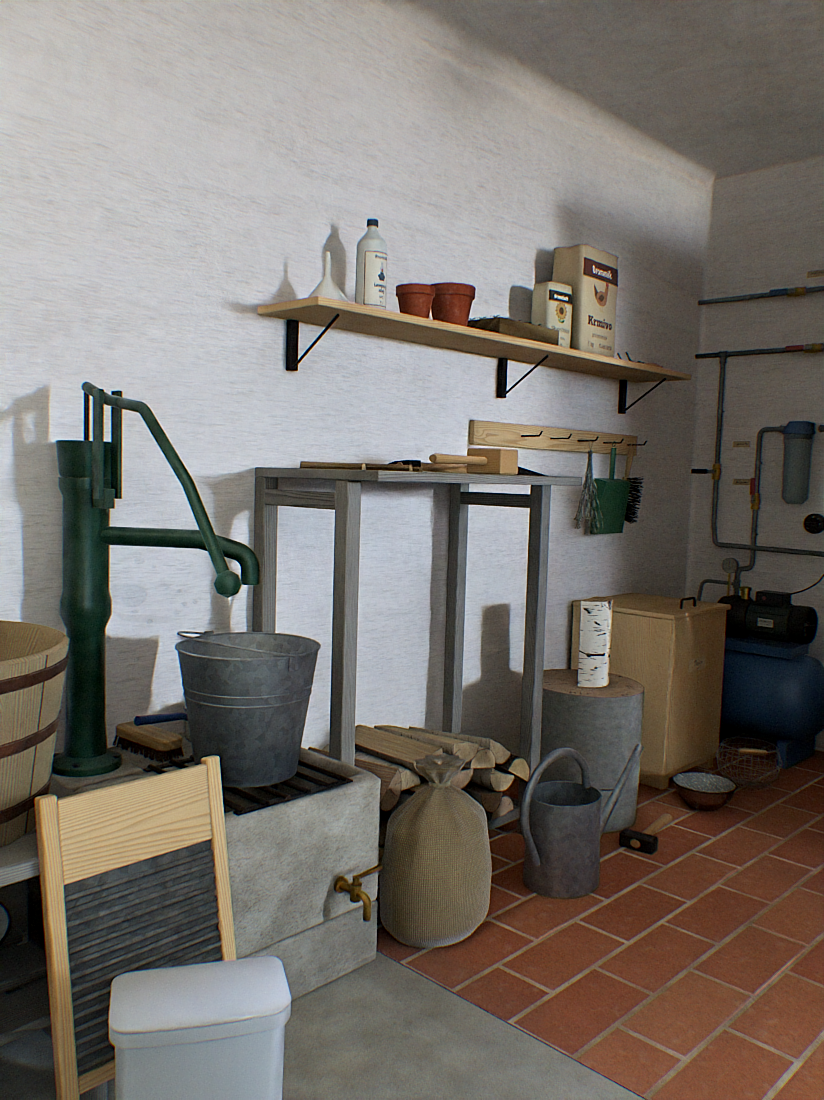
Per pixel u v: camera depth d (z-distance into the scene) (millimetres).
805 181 3674
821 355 3655
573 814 2319
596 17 2596
